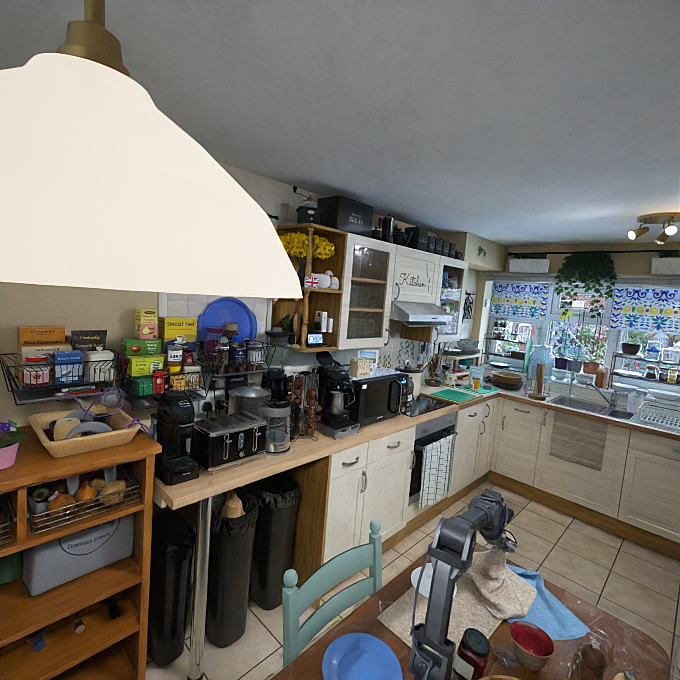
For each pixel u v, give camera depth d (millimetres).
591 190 2009
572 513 3245
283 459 1815
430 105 1258
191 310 1996
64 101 196
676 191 1937
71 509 1375
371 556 1377
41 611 1326
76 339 1560
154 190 187
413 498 2715
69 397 1461
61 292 1602
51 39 1081
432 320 2827
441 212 2743
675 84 1062
